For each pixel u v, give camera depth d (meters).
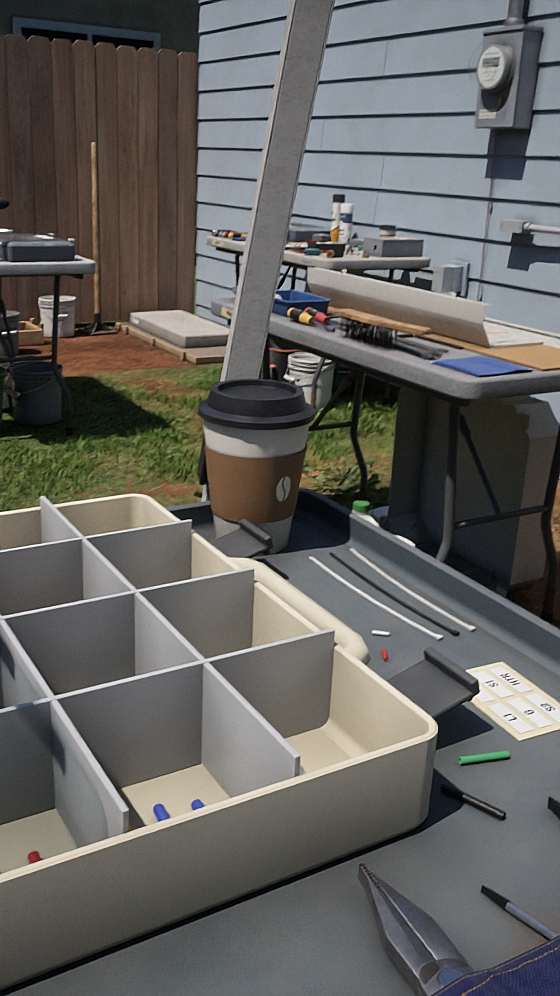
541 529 2.436
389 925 0.377
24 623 0.506
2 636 0.495
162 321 6.226
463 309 2.250
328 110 5.139
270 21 5.531
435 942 0.370
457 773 0.492
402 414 2.951
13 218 6.048
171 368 5.410
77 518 0.699
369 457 3.930
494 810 0.459
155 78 6.228
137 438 3.961
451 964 0.360
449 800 0.471
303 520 0.829
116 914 0.366
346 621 0.650
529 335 2.434
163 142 6.389
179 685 0.461
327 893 0.408
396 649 0.615
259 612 0.576
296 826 0.402
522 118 3.890
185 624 0.560
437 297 2.324
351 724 0.502
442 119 4.388
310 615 0.581
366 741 0.491
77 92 6.007
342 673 0.502
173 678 0.458
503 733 0.529
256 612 0.580
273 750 0.411
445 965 0.360
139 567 0.635
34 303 6.283
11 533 0.677
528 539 2.579
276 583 0.619
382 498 3.453
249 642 0.589
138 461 3.739
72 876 0.350
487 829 0.451
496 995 0.344
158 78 6.240
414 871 0.423
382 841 0.437
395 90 4.644
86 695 0.436
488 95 3.964
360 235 5.050
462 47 4.210
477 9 4.098
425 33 4.411
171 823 0.367
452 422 2.145
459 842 0.442
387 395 4.768
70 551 0.605
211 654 0.577
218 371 5.382
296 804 0.398
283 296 2.787
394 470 3.005
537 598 2.703
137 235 6.497
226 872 0.390
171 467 3.679
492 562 2.831
